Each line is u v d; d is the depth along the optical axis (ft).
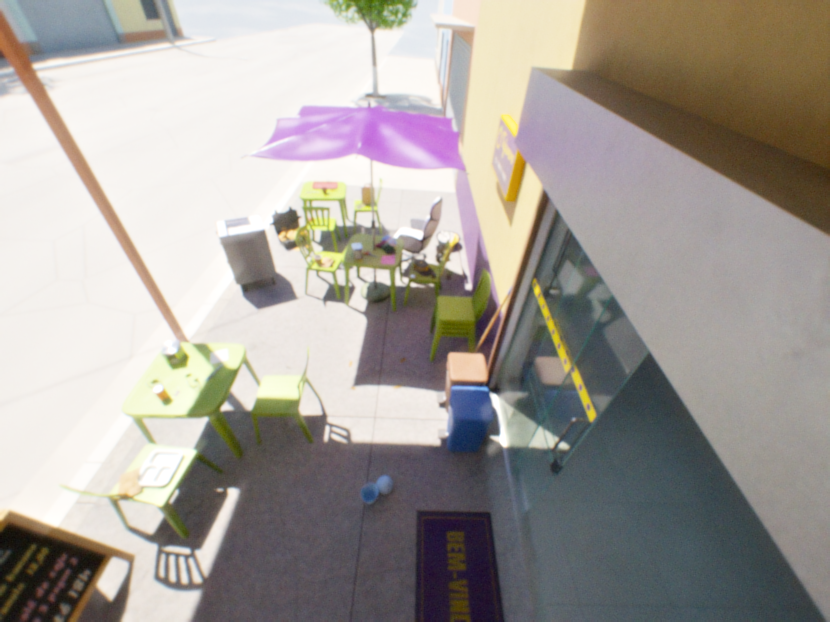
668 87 4.067
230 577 7.723
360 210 18.568
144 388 8.548
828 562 1.547
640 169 2.970
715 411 2.138
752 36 3.069
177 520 7.890
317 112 11.774
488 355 12.250
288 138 10.045
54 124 7.480
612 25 5.342
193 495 8.906
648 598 7.964
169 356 9.118
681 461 10.535
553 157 4.868
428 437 10.542
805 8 2.658
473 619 7.462
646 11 4.545
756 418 1.889
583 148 4.006
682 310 2.435
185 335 12.150
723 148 2.676
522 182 9.399
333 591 7.663
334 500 9.044
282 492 9.102
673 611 7.821
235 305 14.331
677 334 2.469
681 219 2.488
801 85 2.655
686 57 3.817
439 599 7.672
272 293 15.062
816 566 1.590
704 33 3.592
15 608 5.887
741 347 1.994
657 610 7.813
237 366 9.240
